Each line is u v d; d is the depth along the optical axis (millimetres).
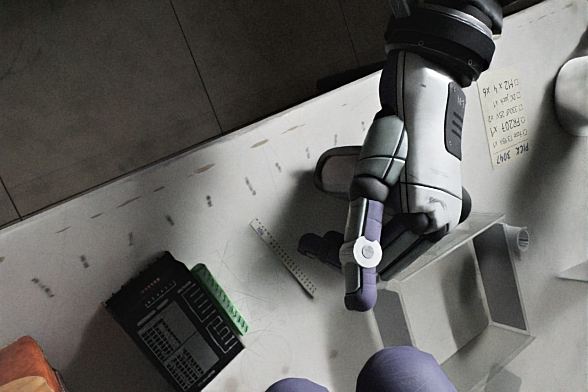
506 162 589
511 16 599
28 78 989
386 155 278
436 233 291
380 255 269
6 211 975
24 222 335
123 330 364
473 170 560
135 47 1096
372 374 72
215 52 1194
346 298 267
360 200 274
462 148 549
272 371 430
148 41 1110
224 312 379
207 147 395
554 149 641
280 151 429
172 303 352
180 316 356
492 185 578
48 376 266
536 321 630
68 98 1028
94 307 353
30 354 292
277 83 1284
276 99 1284
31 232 331
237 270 410
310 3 1331
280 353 434
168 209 379
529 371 625
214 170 398
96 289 353
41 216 335
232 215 407
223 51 1205
